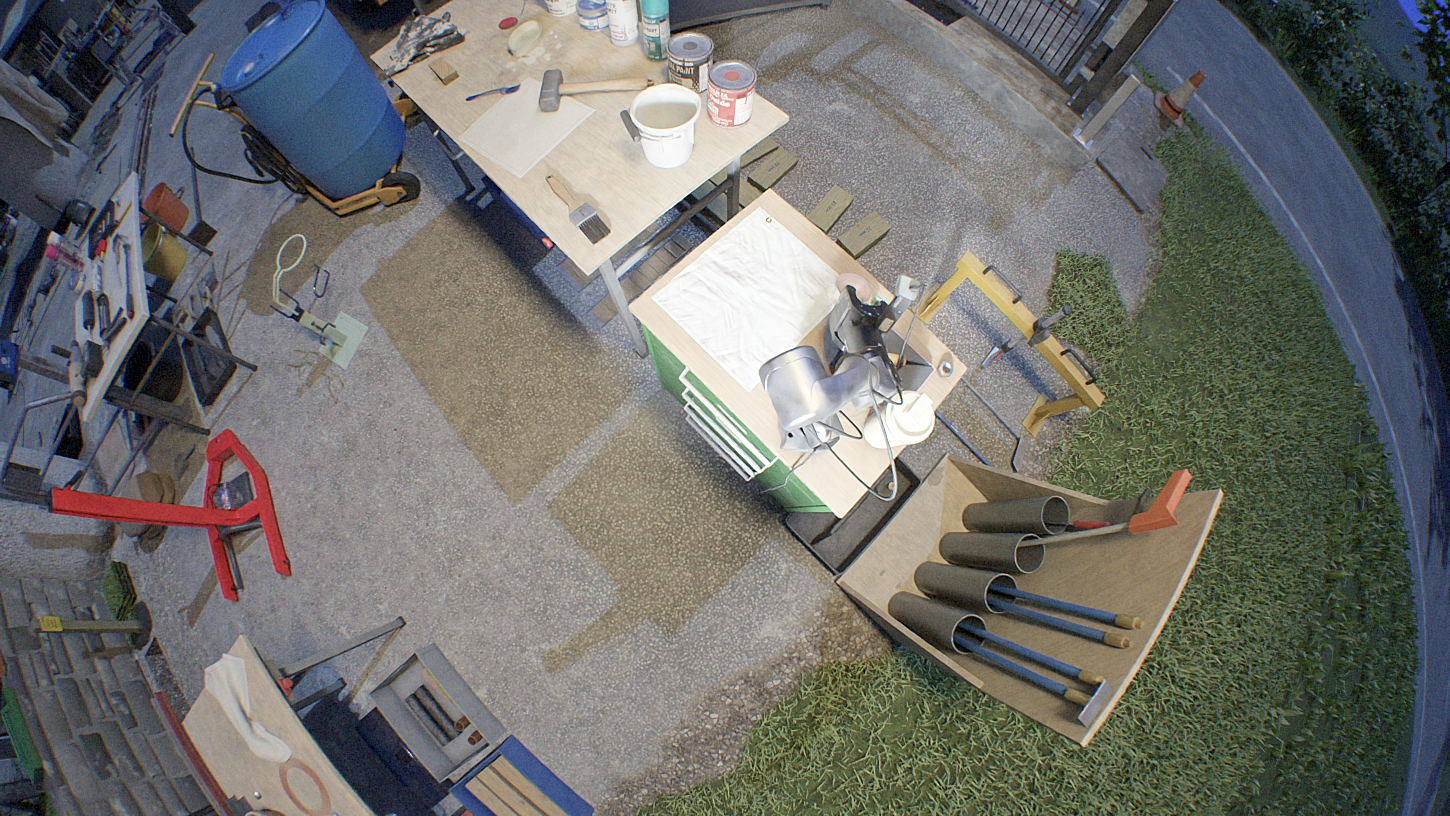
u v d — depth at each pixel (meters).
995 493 1.520
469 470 1.638
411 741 1.283
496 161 1.013
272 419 1.658
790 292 1.029
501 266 1.823
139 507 0.958
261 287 1.806
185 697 1.297
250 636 1.428
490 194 1.857
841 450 0.955
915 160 1.982
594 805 1.362
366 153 1.652
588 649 1.507
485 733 1.299
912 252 1.866
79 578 1.181
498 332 1.759
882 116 2.041
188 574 1.463
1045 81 1.971
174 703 1.316
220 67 2.318
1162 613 0.630
